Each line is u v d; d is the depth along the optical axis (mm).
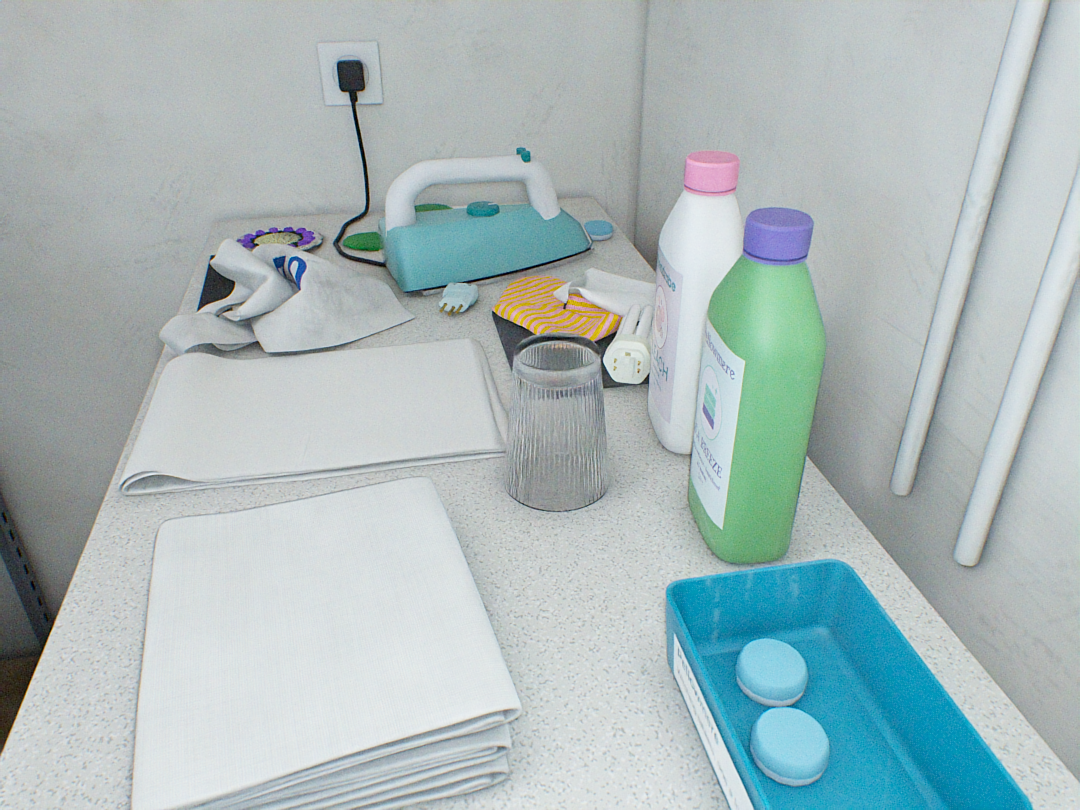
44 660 545
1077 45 511
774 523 595
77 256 1273
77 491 1472
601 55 1270
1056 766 475
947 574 686
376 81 1225
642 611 577
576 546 634
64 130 1185
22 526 1486
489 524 657
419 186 1005
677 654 498
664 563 618
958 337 642
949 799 444
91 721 504
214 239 1202
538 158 1330
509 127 1298
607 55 1272
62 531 1506
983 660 655
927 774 460
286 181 1275
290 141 1248
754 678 501
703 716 464
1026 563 598
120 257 1286
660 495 687
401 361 874
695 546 634
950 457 666
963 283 612
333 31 1185
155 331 1354
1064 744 582
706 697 455
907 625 565
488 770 459
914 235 682
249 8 1152
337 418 780
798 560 620
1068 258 512
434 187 1322
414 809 454
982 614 650
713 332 575
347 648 490
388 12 1187
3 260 1256
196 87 1188
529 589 596
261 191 1276
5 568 1522
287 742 435
